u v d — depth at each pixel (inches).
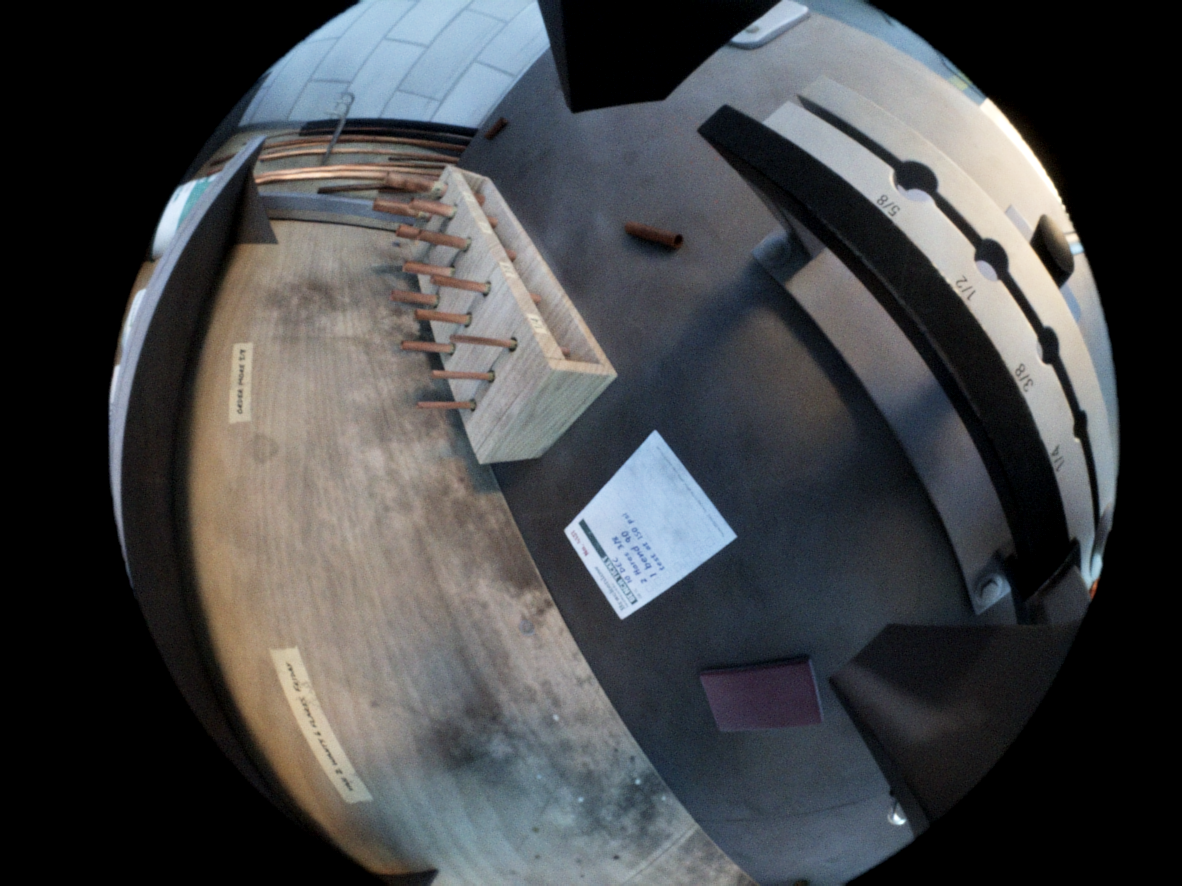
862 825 6.31
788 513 10.06
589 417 14.52
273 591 8.67
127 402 2.35
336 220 20.92
